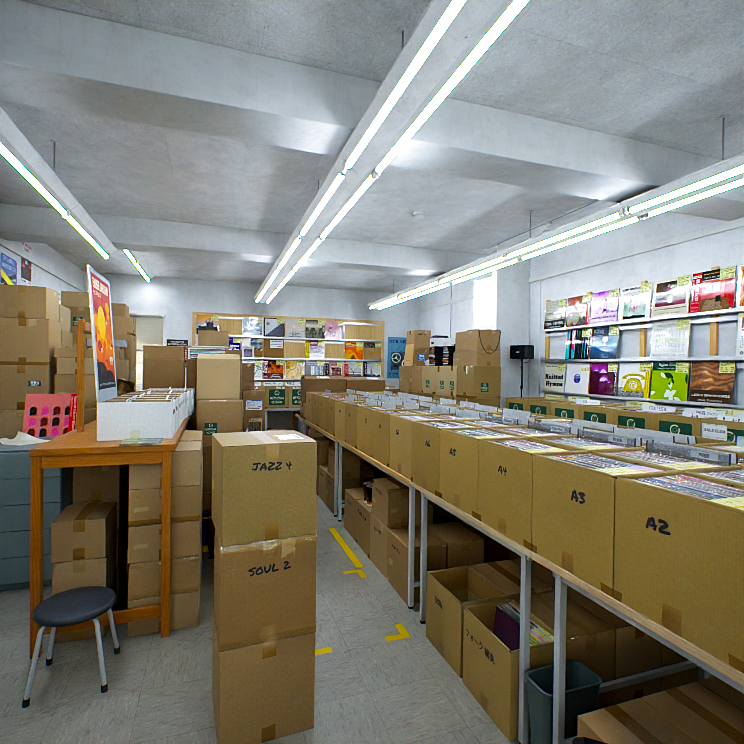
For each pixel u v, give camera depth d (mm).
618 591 1256
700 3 1679
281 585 1705
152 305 6932
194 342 7103
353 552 3460
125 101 1926
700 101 2285
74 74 1761
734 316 3281
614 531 1277
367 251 4898
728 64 2009
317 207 2894
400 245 5021
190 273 6684
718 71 2056
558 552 1474
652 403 3808
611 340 4275
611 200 2969
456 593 2440
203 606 2654
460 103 2296
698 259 3562
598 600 1363
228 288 7280
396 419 2799
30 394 3252
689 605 1069
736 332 3299
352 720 1809
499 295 5316
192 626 2444
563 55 1965
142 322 6880
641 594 1189
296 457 1727
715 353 3407
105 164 3090
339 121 2098
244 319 7329
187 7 1729
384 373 8146
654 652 1944
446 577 2413
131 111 2002
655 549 1153
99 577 2337
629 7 1702
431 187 3409
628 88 2188
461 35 1362
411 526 2649
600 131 2583
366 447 3337
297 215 4075
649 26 1794
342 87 2101
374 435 3176
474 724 1797
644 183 2696
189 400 3705
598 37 1856
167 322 7001
